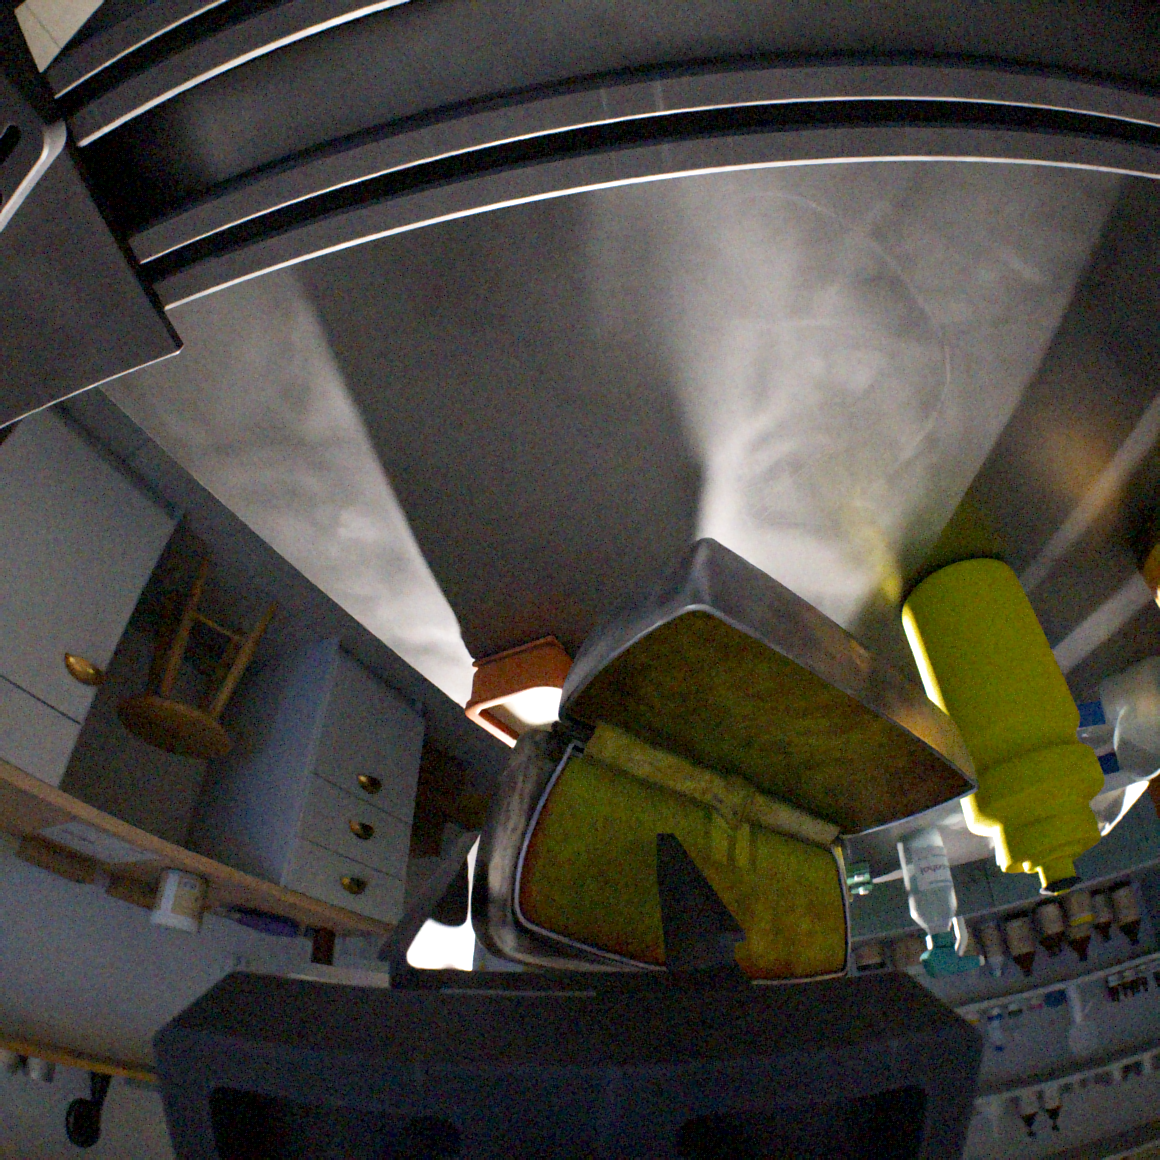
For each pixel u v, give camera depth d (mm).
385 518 311
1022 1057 1538
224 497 297
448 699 2187
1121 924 1530
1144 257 186
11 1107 916
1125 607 367
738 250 207
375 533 319
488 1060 60
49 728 998
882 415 260
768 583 153
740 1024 67
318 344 235
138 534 1301
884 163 178
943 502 299
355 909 1593
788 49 152
